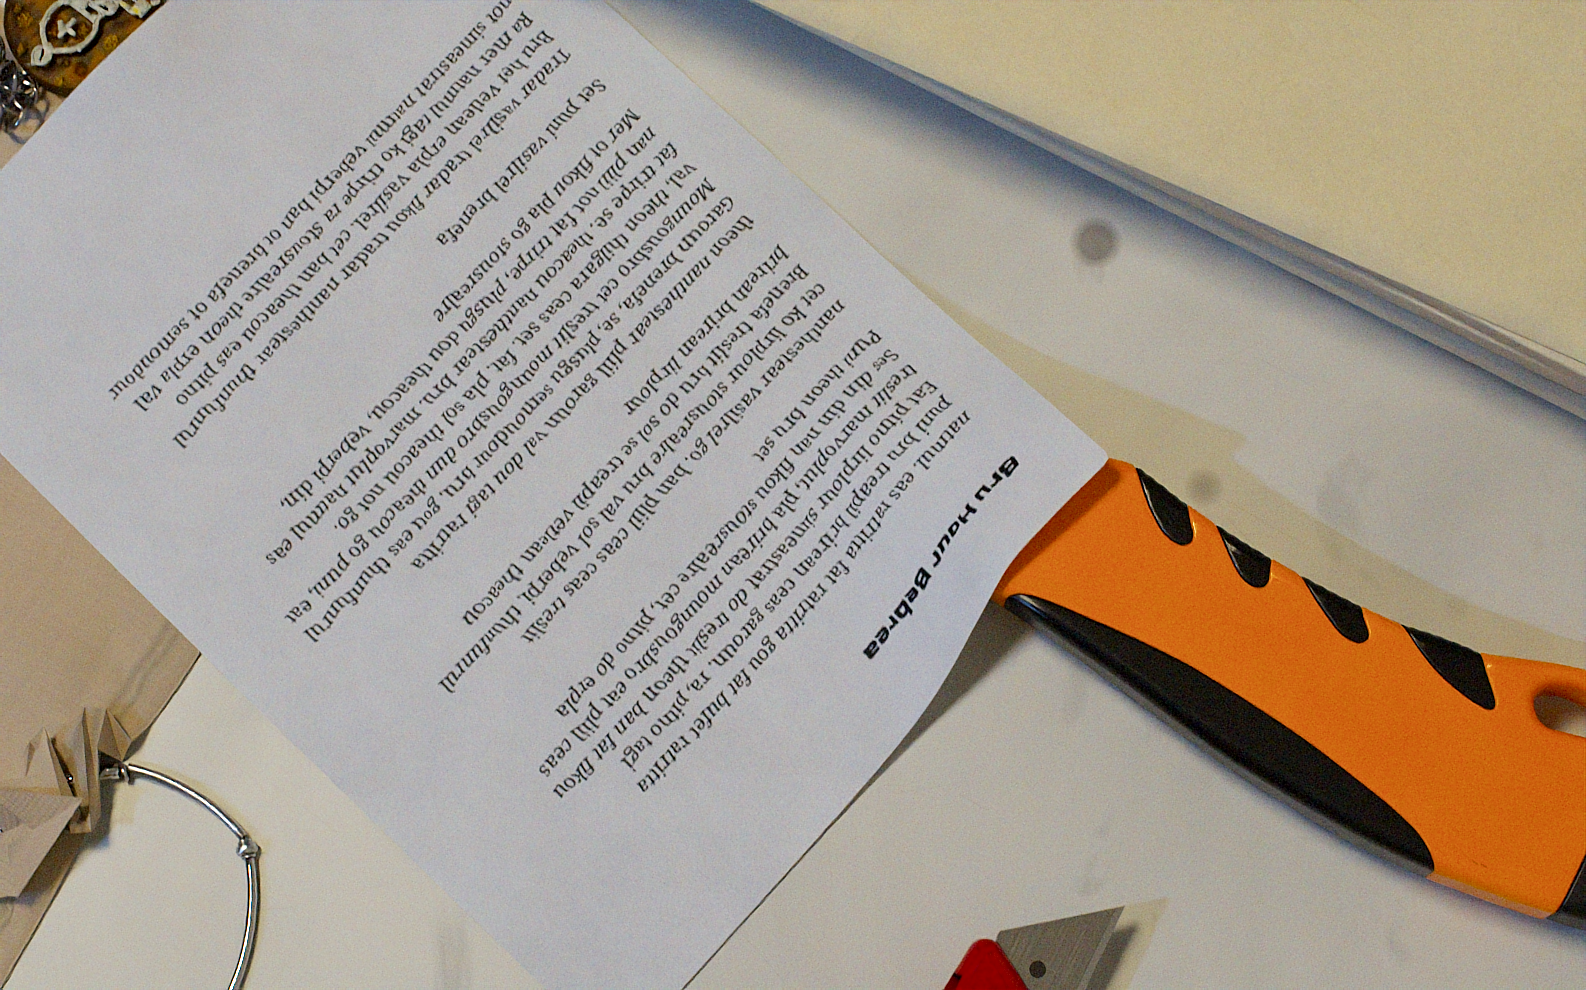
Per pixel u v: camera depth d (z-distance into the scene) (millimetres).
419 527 655
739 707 647
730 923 637
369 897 638
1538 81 640
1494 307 629
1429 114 638
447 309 665
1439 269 631
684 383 662
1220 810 643
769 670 648
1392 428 661
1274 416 662
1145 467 659
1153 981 635
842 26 642
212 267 666
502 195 671
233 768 644
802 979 635
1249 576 635
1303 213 633
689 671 648
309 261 666
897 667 645
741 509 656
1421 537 656
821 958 636
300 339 662
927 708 647
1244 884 640
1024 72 640
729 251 668
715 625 650
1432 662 631
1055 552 636
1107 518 637
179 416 659
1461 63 641
